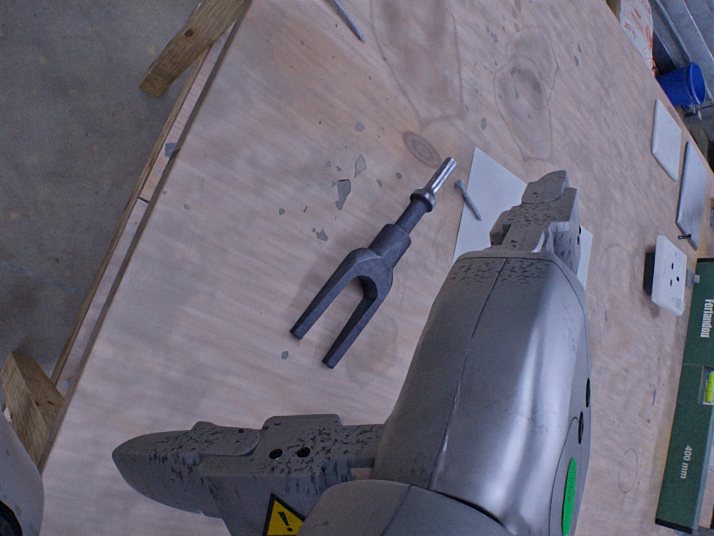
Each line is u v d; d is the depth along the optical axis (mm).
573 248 170
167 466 145
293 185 321
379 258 338
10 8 875
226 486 132
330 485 132
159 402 267
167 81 966
